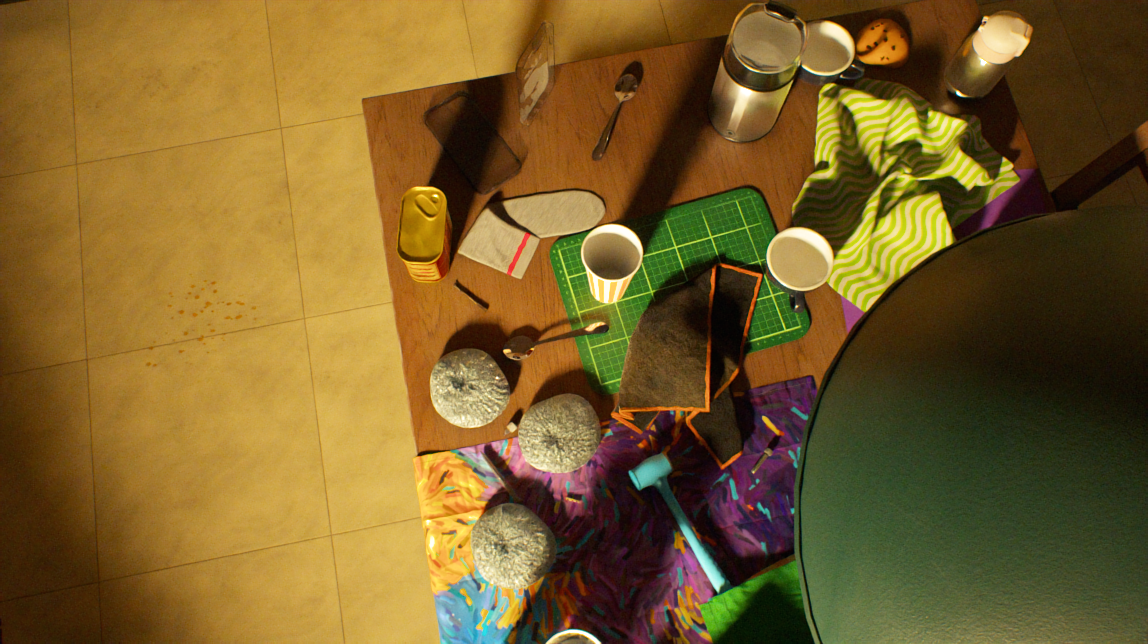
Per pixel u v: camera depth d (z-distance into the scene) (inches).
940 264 19.86
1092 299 15.94
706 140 52.01
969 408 16.02
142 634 72.41
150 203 82.87
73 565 73.90
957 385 16.50
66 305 80.13
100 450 76.53
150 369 78.50
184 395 77.86
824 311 49.14
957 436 15.97
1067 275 16.56
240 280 80.79
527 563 44.47
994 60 48.98
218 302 80.21
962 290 18.26
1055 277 16.65
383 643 72.23
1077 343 15.50
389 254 50.05
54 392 77.93
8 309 80.02
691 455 46.92
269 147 84.46
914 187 50.77
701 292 48.78
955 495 15.65
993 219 50.64
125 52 87.28
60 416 77.34
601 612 44.75
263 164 83.97
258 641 72.27
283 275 80.92
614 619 44.65
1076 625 14.16
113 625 72.60
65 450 76.53
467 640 44.34
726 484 46.50
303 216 82.51
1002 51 48.18
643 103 52.68
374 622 72.67
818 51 53.13
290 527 74.76
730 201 50.84
